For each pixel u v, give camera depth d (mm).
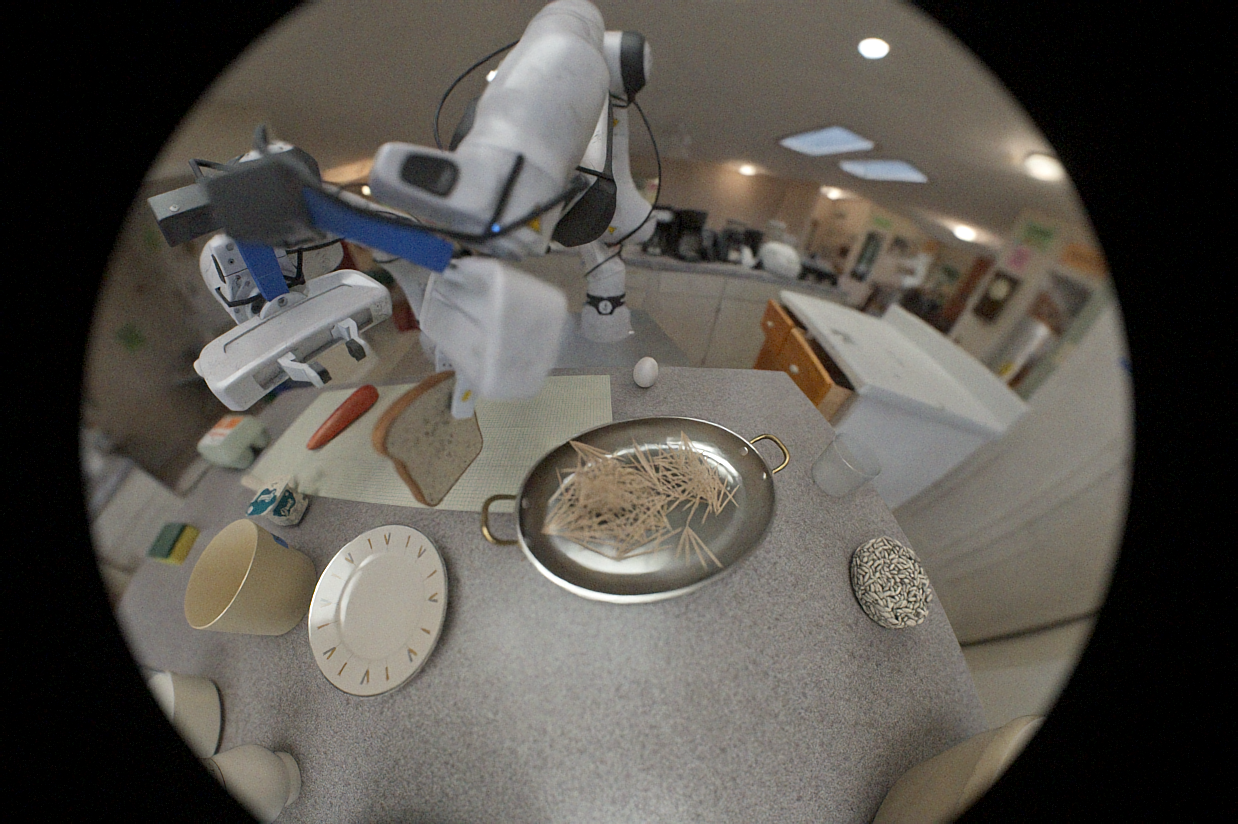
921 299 2511
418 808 64
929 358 642
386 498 251
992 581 412
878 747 78
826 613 170
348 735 87
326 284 178
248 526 133
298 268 151
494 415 358
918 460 550
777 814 65
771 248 1302
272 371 137
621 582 200
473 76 1101
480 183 105
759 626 171
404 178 81
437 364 200
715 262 1456
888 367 534
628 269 1468
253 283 121
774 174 3957
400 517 237
